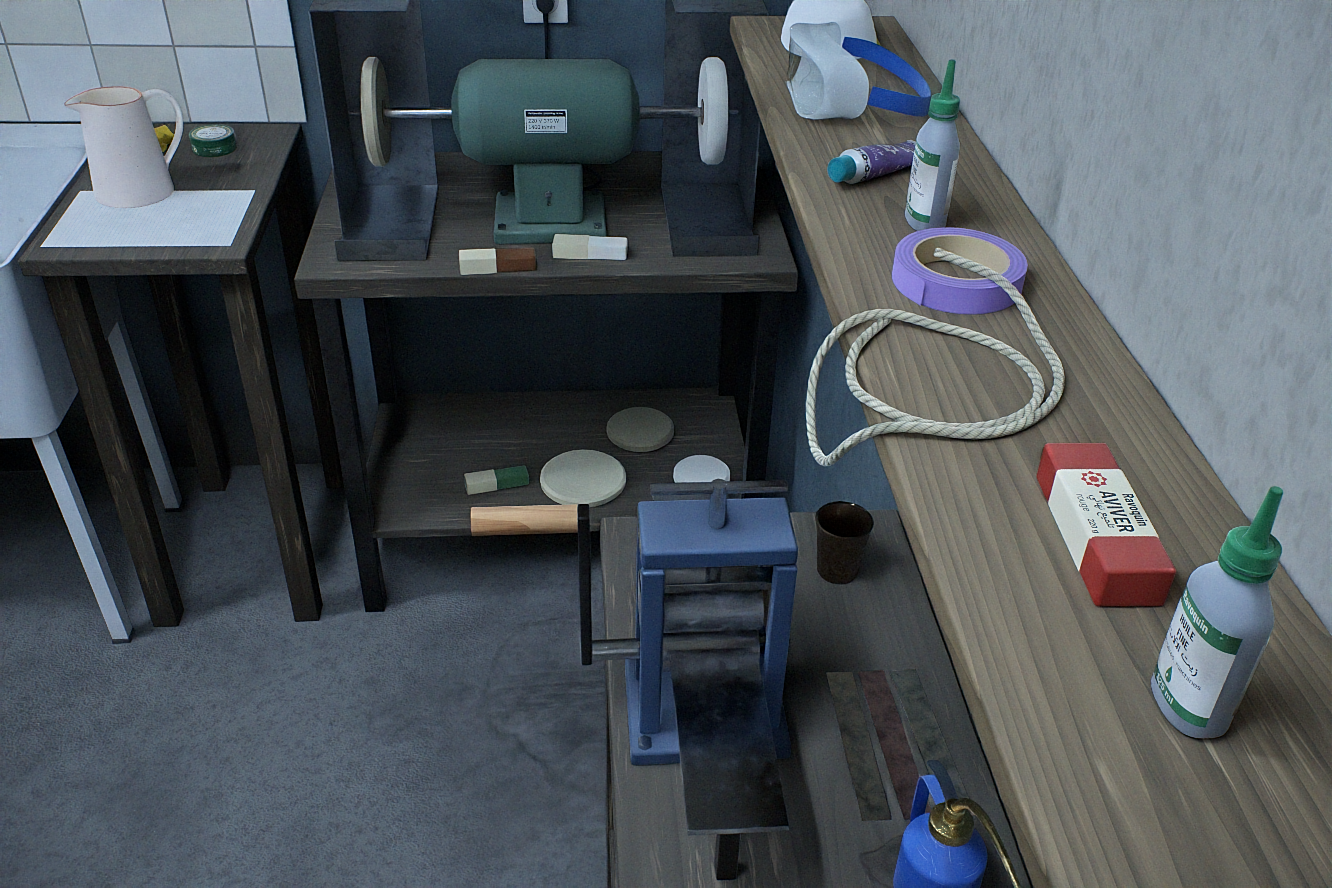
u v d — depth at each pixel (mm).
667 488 1154
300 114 2435
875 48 1409
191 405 2717
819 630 1458
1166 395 906
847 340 962
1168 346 902
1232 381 816
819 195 1168
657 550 1157
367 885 2049
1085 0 1032
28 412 2115
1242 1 797
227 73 2377
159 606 2477
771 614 1208
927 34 1479
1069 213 1073
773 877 1189
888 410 870
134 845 2102
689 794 1107
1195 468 835
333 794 2192
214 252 2005
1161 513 796
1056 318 993
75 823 2135
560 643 2500
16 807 2159
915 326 978
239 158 2301
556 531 1165
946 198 1088
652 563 1161
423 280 2083
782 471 2580
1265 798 617
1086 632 707
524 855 2101
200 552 2696
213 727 2308
